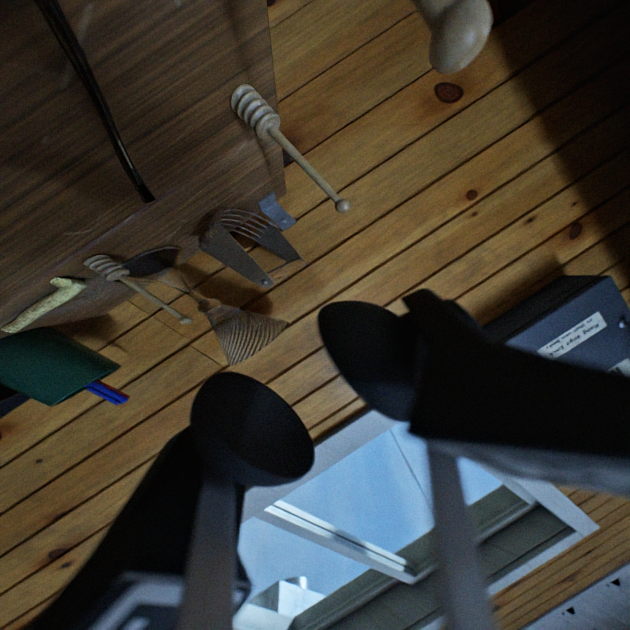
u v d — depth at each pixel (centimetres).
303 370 43.0
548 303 41.3
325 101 32.4
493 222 41.2
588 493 68.6
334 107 32.8
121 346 36.8
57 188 12.3
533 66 35.5
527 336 39.3
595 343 42.3
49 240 15.2
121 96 10.2
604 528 75.4
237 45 11.1
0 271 15.1
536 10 33.6
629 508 74.6
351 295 40.6
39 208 12.7
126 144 12.3
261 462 5.5
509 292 45.7
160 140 13.3
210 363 39.8
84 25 7.7
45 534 43.5
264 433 6.7
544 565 75.6
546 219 42.7
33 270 16.8
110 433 40.2
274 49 30.0
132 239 20.8
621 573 84.2
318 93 32.1
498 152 38.1
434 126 35.9
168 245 26.2
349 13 30.3
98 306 30.2
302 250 37.3
